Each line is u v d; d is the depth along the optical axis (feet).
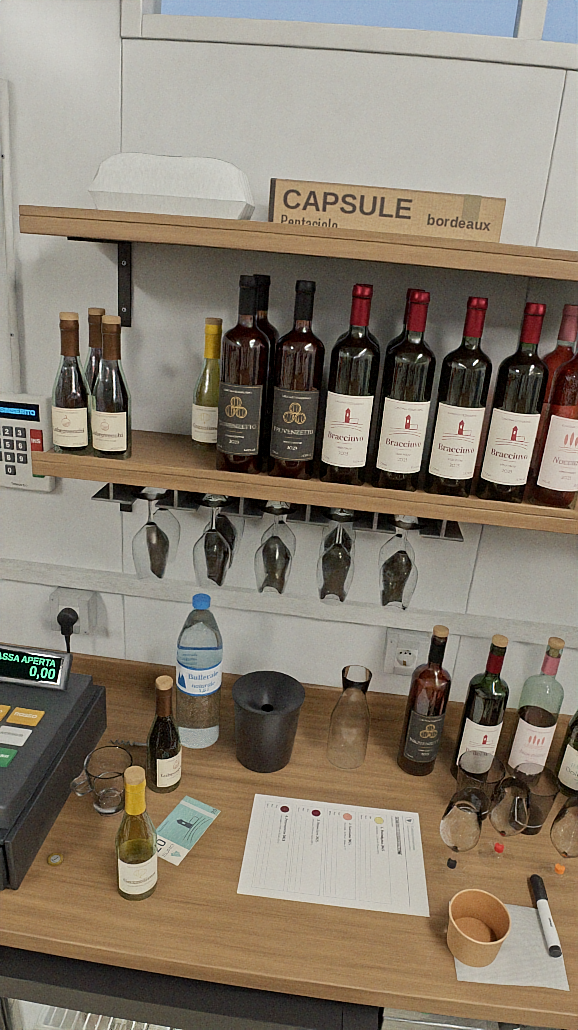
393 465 3.351
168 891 3.279
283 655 4.664
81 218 2.986
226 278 3.802
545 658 3.944
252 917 3.185
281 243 2.943
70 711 3.778
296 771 4.152
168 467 3.375
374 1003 2.921
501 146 3.425
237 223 2.931
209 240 2.968
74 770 3.822
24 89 3.541
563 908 3.352
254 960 2.980
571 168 3.427
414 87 3.367
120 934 3.039
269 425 3.770
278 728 3.962
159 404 4.107
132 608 4.649
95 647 4.798
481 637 4.383
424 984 2.931
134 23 3.363
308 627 4.564
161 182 3.126
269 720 3.919
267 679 4.257
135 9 3.339
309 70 3.386
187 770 4.080
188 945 3.020
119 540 4.469
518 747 4.103
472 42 3.252
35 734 3.552
